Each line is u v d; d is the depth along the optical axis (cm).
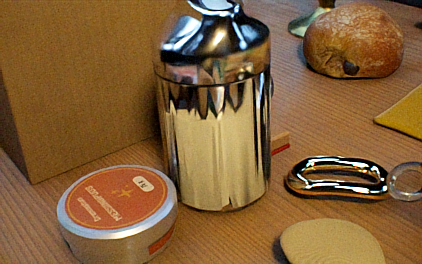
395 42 51.9
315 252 29.3
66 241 35.1
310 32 54.5
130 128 44.5
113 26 40.2
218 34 30.4
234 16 30.5
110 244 30.9
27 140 39.4
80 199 33.8
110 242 30.9
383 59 51.4
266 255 32.7
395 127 44.0
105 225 31.4
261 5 76.6
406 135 43.6
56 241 35.2
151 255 32.7
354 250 28.7
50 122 39.9
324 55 53.2
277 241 33.7
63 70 39.1
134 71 42.7
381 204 36.2
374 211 35.6
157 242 32.7
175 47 31.2
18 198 39.7
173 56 31.1
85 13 38.5
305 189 36.1
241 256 32.8
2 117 41.3
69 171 42.3
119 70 41.9
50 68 38.4
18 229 36.5
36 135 39.6
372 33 51.2
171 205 32.9
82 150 42.5
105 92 41.8
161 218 32.0
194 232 35.0
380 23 51.8
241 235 34.5
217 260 32.6
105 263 32.1
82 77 40.2
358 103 48.9
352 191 35.3
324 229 30.7
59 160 41.5
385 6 72.3
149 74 43.7
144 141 45.6
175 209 33.6
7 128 41.2
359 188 35.2
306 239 30.3
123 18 40.5
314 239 30.1
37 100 38.7
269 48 33.0
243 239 34.1
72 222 31.9
